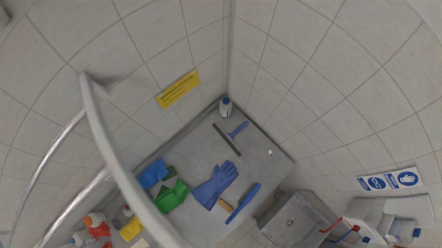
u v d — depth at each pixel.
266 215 1.197
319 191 0.812
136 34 0.286
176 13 0.321
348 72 0.284
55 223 0.108
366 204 0.402
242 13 0.423
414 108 0.155
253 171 0.818
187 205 0.737
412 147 0.183
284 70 0.469
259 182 0.793
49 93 0.183
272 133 0.848
